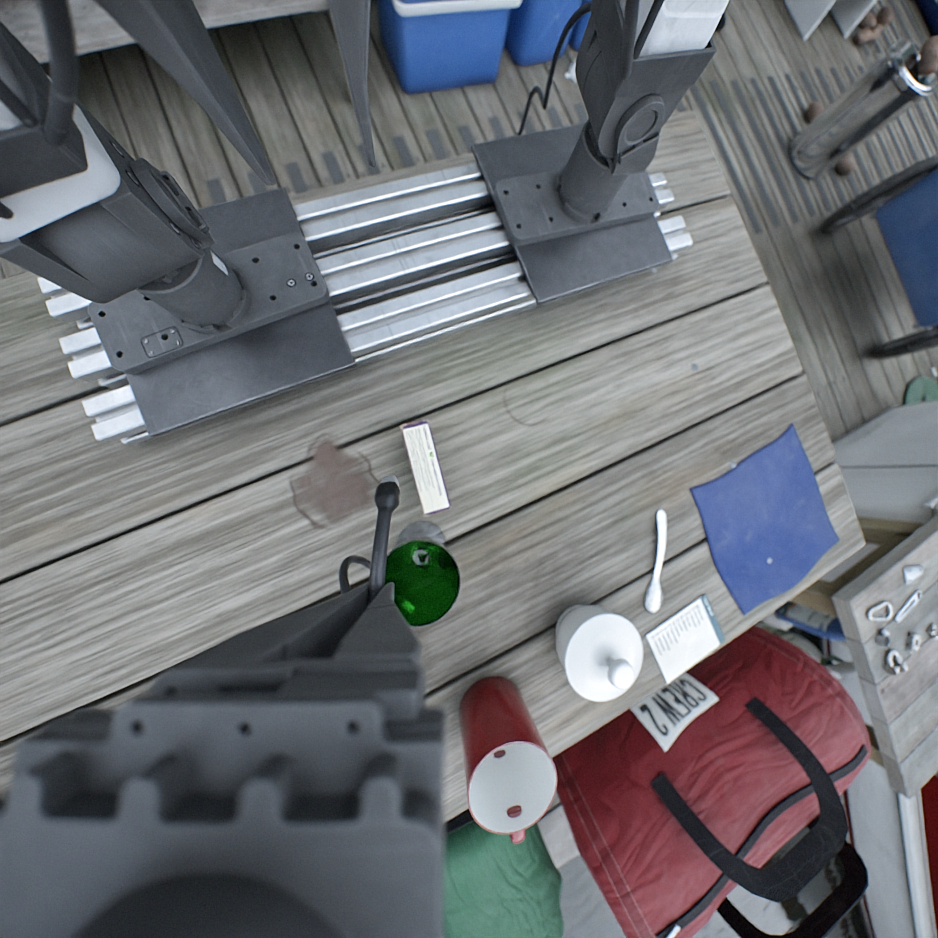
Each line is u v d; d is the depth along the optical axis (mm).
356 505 327
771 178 1428
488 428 356
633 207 339
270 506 314
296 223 289
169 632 293
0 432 278
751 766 461
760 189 1407
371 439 335
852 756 453
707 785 454
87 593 283
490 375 360
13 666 269
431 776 52
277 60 1073
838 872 2525
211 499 326
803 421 434
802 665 518
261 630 86
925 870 1824
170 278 207
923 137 1673
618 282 395
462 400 373
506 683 331
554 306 378
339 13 95
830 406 1407
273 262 274
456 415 351
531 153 333
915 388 1499
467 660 338
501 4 944
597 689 297
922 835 1823
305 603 315
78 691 277
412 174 358
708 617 389
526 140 333
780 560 413
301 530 318
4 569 272
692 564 391
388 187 311
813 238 1453
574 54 1282
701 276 417
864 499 925
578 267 335
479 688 324
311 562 318
